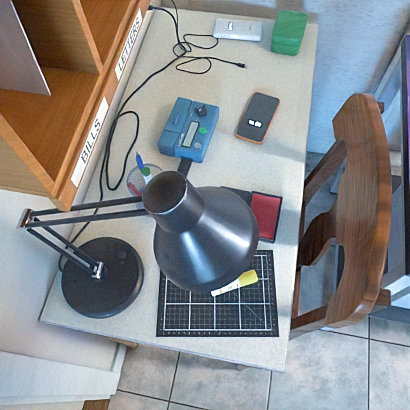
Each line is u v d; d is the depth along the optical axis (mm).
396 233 1288
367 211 607
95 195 884
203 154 894
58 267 805
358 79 1365
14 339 694
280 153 922
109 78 429
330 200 1684
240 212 440
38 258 731
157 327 747
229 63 1056
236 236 424
